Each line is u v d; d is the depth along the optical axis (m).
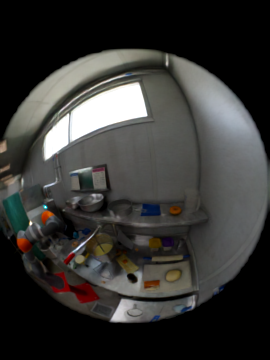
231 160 0.195
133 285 0.372
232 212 0.191
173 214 0.545
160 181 0.676
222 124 0.171
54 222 0.389
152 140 0.593
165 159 0.616
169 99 0.428
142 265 0.581
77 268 0.480
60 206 1.197
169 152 0.592
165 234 0.825
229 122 0.114
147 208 0.659
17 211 0.465
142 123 0.567
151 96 0.455
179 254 0.602
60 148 0.864
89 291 0.485
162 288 0.289
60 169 0.924
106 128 0.638
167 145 0.579
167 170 0.637
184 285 0.241
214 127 0.246
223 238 0.205
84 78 0.289
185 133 0.508
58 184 1.027
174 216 0.521
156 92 0.425
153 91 0.427
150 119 0.540
